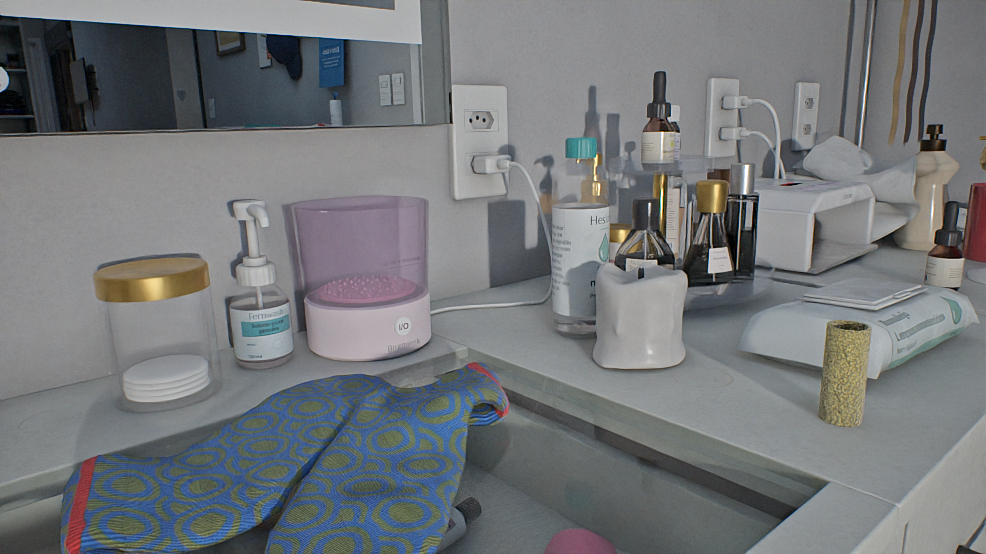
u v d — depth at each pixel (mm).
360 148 649
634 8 880
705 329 612
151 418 450
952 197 1313
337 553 289
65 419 452
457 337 607
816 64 1240
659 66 934
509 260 803
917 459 372
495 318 664
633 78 901
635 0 879
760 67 1112
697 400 458
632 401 459
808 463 370
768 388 475
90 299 516
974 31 1242
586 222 566
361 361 551
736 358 536
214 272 576
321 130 620
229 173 571
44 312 498
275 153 594
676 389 477
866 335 400
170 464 360
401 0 612
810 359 490
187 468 360
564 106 823
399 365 539
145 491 328
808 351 493
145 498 322
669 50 943
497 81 748
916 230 937
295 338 616
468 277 765
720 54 1028
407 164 687
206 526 310
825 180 998
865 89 1258
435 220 722
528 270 827
